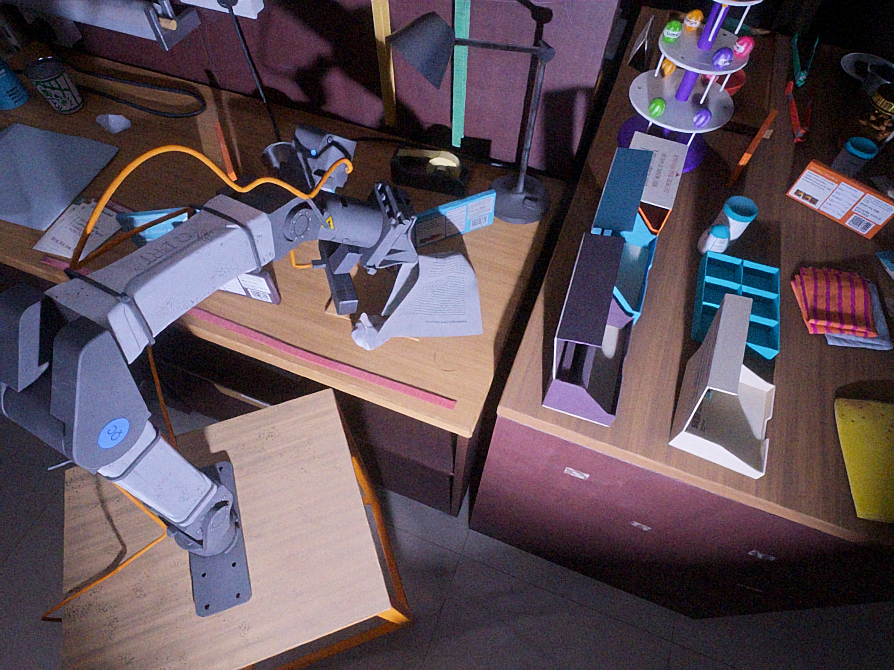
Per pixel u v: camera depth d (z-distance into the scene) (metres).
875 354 0.775
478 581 1.419
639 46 1.125
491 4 0.817
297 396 1.217
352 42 0.965
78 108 1.127
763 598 0.996
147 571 0.690
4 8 1.220
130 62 1.230
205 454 0.775
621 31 1.314
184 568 0.693
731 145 1.024
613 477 0.777
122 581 0.683
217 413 1.561
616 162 0.724
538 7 0.795
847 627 1.370
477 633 1.354
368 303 0.867
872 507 0.644
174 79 1.199
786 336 0.790
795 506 0.656
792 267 0.862
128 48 1.194
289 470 0.764
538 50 0.734
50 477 1.552
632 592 1.383
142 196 0.998
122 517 0.726
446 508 1.424
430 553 1.456
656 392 0.737
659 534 0.913
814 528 0.670
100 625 0.656
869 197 0.856
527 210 0.966
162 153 1.064
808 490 0.666
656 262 0.863
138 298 0.392
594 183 0.961
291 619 0.663
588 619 1.374
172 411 1.669
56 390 0.361
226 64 1.124
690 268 0.858
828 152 1.018
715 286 0.824
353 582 0.687
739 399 0.731
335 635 1.347
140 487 0.489
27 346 0.370
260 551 0.705
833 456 0.691
